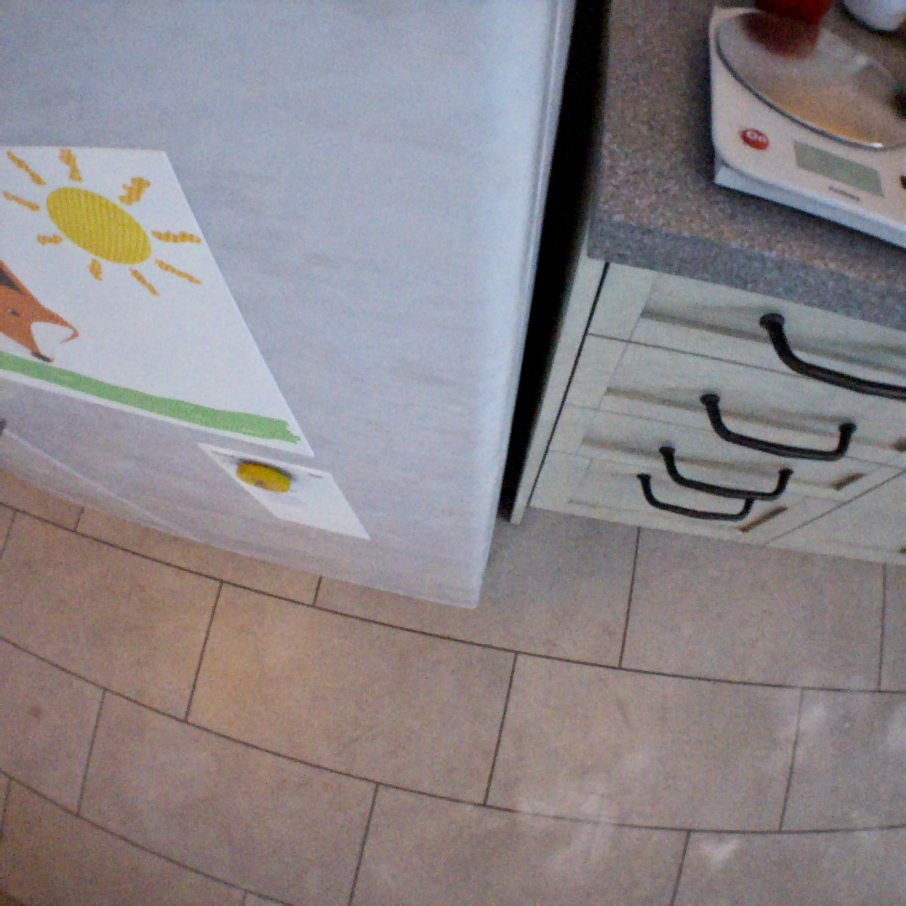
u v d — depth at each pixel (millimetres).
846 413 521
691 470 721
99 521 1185
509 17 80
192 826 925
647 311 460
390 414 239
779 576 1089
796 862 843
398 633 1083
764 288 330
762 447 521
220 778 968
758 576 1092
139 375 261
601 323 477
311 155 115
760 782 924
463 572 597
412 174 115
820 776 913
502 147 106
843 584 1070
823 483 685
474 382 197
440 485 317
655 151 336
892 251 304
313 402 245
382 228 133
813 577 1082
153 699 1030
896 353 415
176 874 881
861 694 972
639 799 933
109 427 377
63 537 1171
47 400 355
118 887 859
